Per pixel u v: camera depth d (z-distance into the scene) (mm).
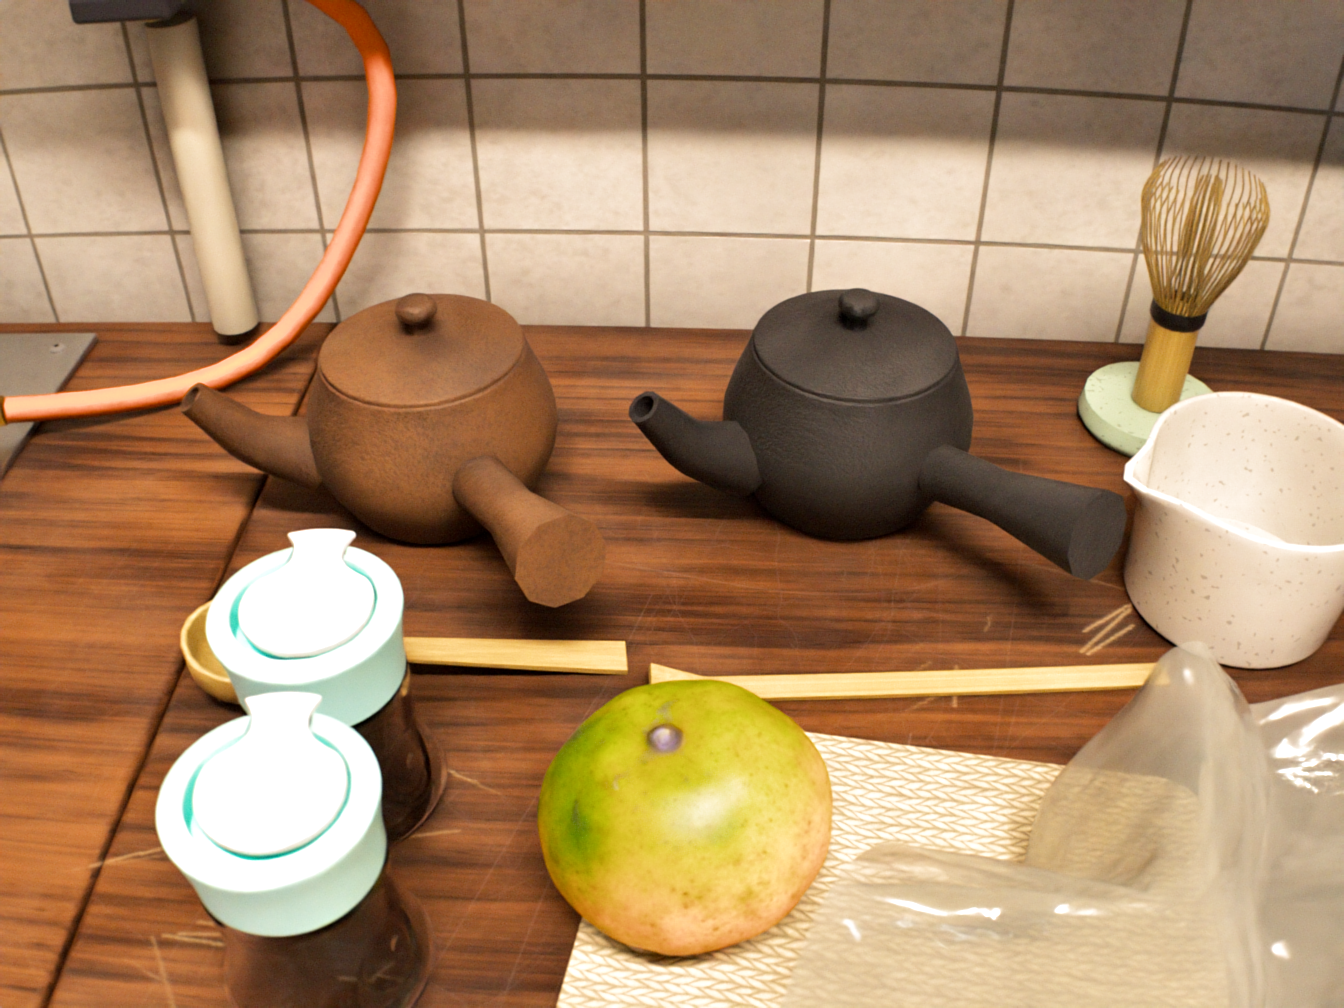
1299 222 553
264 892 276
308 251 589
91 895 368
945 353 464
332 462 461
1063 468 526
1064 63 514
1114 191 550
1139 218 558
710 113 537
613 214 571
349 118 544
